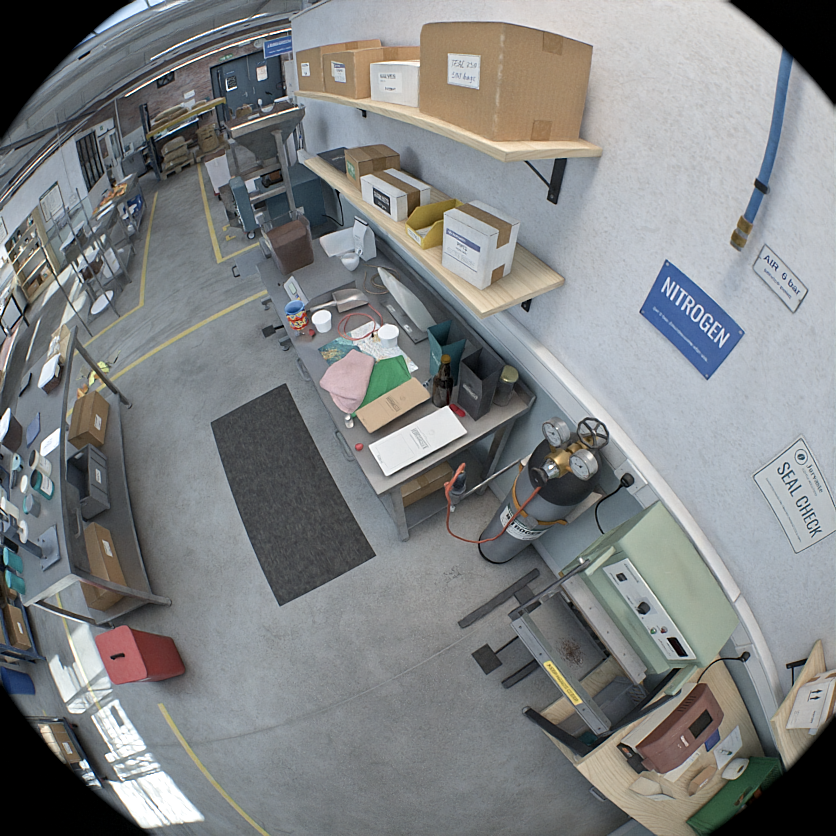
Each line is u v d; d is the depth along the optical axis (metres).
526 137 0.502
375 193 0.969
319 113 1.546
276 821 0.796
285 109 1.580
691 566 0.637
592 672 1.319
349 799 1.027
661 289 0.614
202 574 1.691
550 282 0.837
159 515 1.849
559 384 1.010
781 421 0.458
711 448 0.656
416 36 0.681
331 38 0.982
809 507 0.408
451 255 0.805
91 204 3.605
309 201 1.867
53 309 3.158
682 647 0.567
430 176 1.099
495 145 0.478
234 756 1.088
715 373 0.582
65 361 1.376
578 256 0.775
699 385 0.631
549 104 0.451
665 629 0.606
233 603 1.626
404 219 0.978
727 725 0.531
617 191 0.582
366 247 1.601
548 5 0.333
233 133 1.253
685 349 0.626
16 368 2.580
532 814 0.932
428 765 1.200
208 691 1.315
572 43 0.336
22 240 2.477
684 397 0.682
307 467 2.058
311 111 1.618
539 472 0.773
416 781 1.135
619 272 0.694
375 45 0.786
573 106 0.466
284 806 0.911
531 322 1.061
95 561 1.297
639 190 0.537
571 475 0.867
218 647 1.477
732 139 0.290
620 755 0.599
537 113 0.463
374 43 0.777
